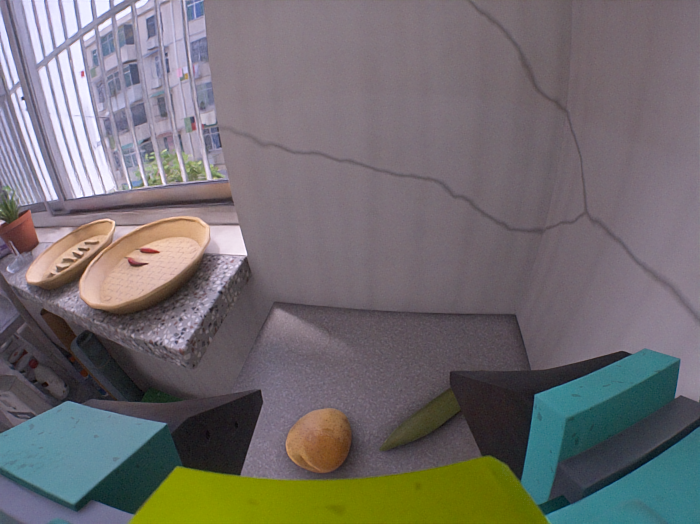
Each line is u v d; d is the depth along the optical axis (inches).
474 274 17.68
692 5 2.89
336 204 16.64
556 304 12.97
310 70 12.65
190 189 24.25
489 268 17.25
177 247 21.11
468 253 16.94
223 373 30.92
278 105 13.89
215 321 16.01
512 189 14.26
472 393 3.14
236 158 15.92
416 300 19.58
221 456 2.46
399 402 14.36
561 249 12.83
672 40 3.86
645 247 6.47
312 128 14.39
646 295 6.29
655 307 5.79
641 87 5.66
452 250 17.02
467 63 11.22
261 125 14.62
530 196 14.22
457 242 16.67
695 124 3.91
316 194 16.49
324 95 13.32
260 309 22.76
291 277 20.24
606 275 8.75
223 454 2.52
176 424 1.97
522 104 11.68
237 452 2.84
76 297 16.22
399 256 17.87
